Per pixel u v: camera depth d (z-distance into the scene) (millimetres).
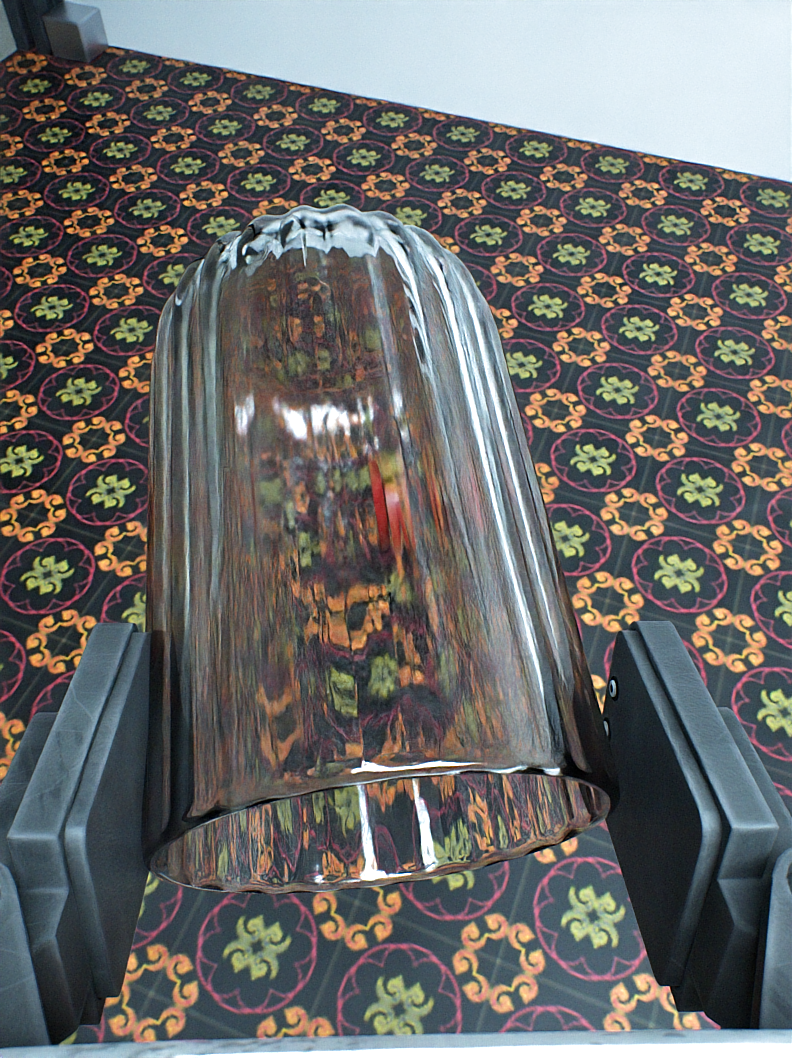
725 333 623
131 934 117
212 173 742
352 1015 371
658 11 676
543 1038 66
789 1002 82
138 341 619
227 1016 371
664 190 727
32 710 453
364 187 730
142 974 380
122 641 122
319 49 798
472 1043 64
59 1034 98
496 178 737
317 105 807
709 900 102
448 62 764
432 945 387
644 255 675
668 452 557
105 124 788
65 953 96
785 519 525
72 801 98
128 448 559
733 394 587
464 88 775
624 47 703
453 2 726
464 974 380
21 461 553
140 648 122
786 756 438
